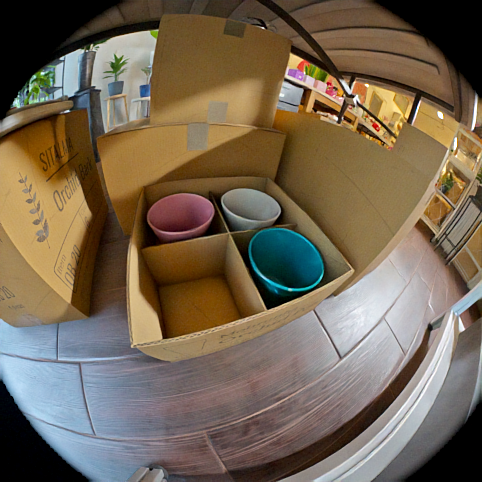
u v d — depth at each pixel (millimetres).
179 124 270
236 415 194
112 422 115
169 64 171
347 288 405
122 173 288
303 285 301
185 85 226
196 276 353
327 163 336
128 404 156
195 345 172
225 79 245
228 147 355
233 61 211
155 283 312
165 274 306
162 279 313
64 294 173
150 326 193
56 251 168
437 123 1689
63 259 189
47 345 140
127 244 394
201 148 332
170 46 135
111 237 396
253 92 291
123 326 256
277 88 296
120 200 332
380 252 266
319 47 173
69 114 133
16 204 60
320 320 351
